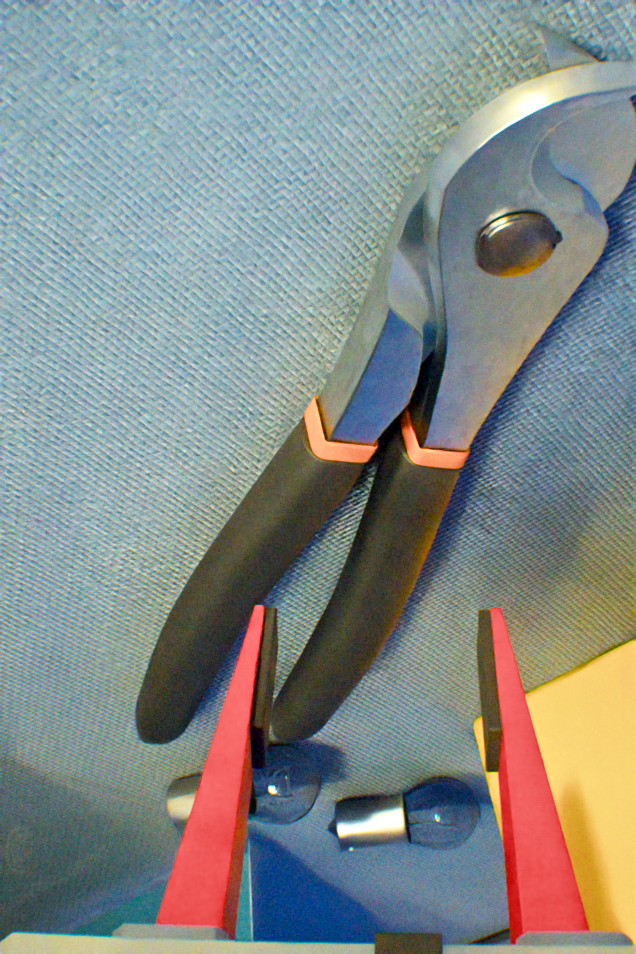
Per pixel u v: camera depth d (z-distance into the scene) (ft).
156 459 1.039
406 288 0.904
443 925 1.966
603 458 1.138
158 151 0.817
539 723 1.409
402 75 0.804
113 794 1.458
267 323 0.947
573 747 1.377
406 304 0.909
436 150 0.853
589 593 1.304
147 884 1.637
